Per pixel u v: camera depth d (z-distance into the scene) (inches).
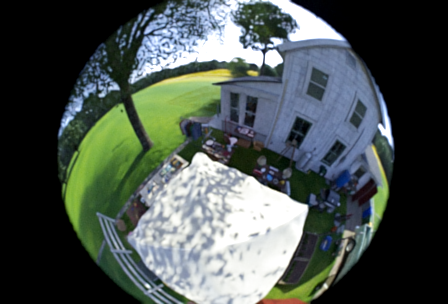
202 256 30.28
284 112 130.35
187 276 26.69
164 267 28.66
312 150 137.60
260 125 169.44
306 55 52.61
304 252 62.88
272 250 38.34
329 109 80.73
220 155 145.32
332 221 86.57
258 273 29.25
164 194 62.98
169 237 39.36
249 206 57.42
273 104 130.87
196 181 62.43
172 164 132.30
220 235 38.01
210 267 26.97
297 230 44.54
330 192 83.67
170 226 46.10
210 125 246.39
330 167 126.18
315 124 108.72
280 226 43.36
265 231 40.90
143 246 32.47
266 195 63.81
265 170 129.44
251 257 34.86
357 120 49.92
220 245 33.88
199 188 57.79
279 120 144.32
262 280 25.66
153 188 110.50
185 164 135.72
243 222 47.28
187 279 25.42
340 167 110.08
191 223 44.19
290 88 100.66
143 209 114.01
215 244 33.88
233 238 37.89
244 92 142.69
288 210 53.49
